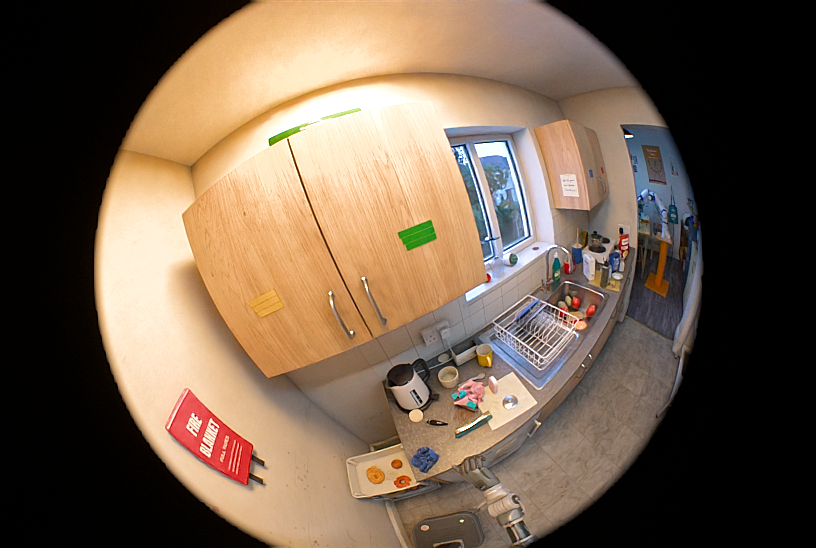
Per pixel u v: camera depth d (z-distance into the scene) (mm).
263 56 189
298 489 286
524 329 859
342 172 401
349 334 457
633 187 560
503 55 406
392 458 714
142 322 127
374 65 485
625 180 623
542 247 1132
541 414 641
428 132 425
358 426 1029
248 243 375
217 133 395
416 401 677
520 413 489
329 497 356
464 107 711
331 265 447
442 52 440
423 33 303
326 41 255
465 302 960
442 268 529
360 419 1011
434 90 653
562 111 876
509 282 1024
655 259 961
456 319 971
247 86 280
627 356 676
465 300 956
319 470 482
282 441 452
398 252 484
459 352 920
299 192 385
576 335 643
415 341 934
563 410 811
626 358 672
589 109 578
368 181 423
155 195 210
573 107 728
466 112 721
